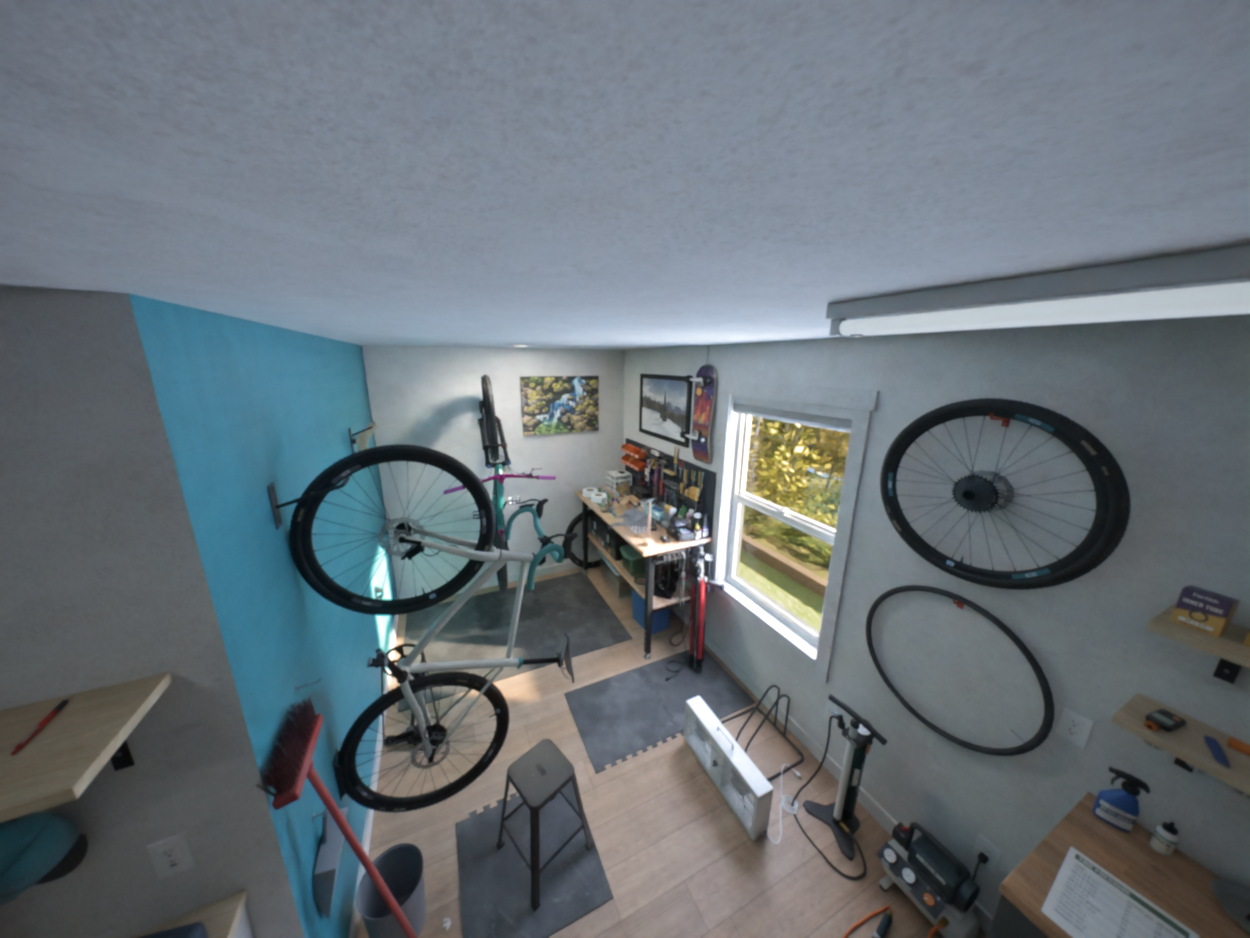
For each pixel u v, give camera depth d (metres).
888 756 1.948
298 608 1.388
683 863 1.848
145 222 0.359
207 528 0.910
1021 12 0.140
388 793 2.141
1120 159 0.241
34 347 0.708
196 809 0.981
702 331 1.612
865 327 0.785
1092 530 1.198
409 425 3.470
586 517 4.205
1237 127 0.208
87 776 0.677
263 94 0.185
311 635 1.483
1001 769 1.536
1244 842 1.062
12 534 0.748
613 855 1.876
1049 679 1.386
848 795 1.963
